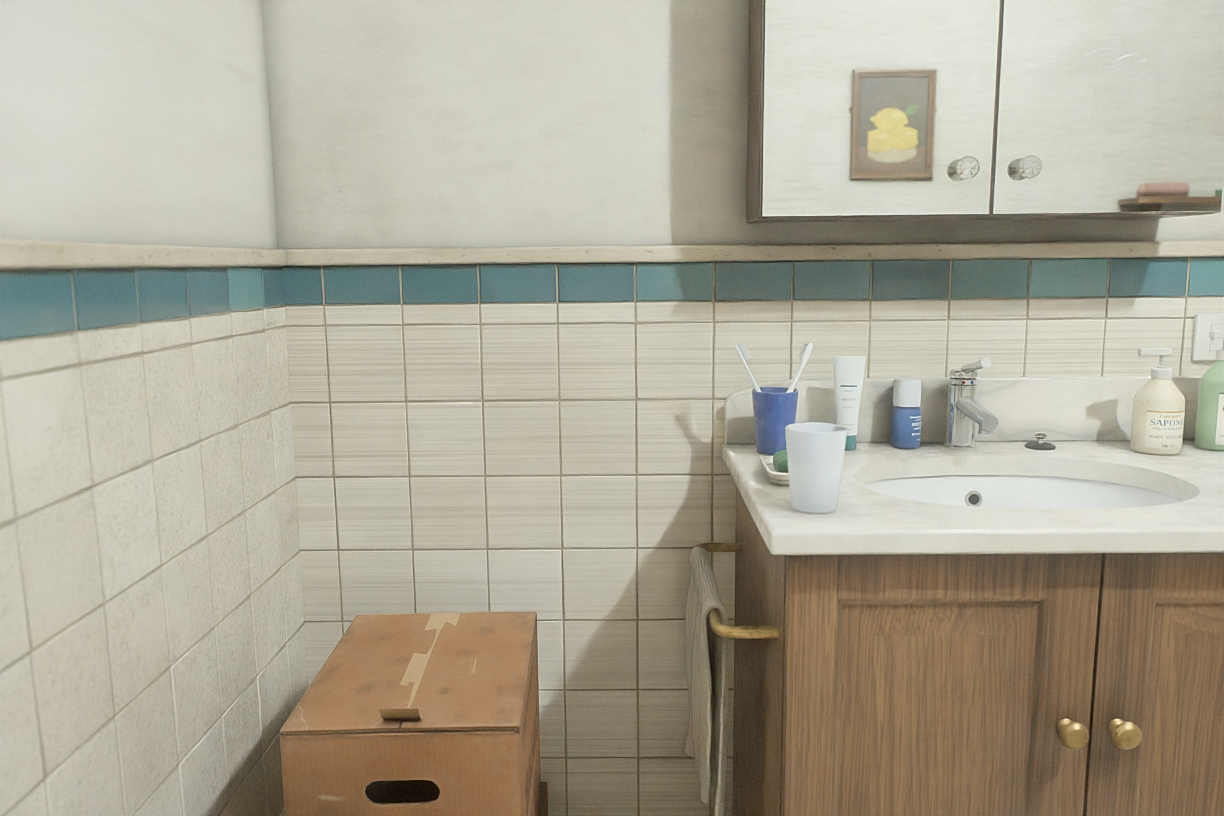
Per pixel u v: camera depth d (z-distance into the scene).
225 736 1.379
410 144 1.601
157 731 1.180
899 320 1.630
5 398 0.895
